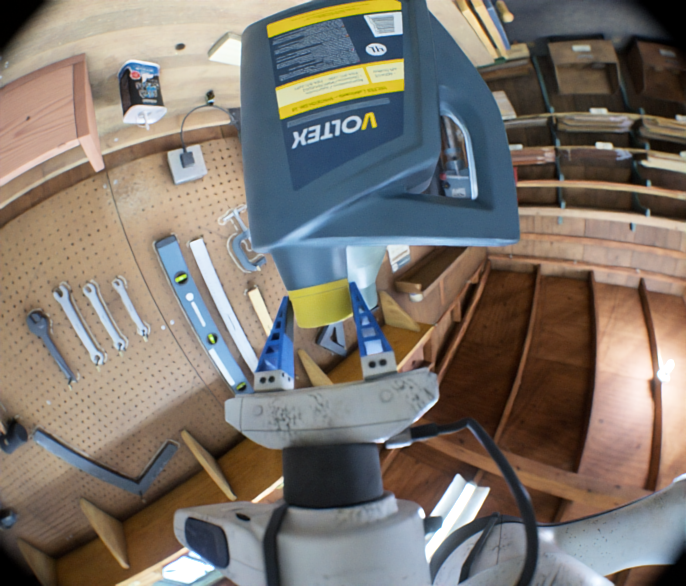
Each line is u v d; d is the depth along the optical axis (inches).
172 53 7.81
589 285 69.05
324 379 31.90
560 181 55.20
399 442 4.22
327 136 4.92
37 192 9.11
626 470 23.21
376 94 4.59
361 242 6.08
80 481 11.97
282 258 6.19
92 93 6.48
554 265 81.74
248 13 7.07
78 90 4.19
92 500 12.42
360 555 2.12
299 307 6.57
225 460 25.63
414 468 57.35
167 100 12.87
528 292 85.37
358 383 5.16
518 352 69.40
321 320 6.40
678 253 32.34
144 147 16.30
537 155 58.65
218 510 3.51
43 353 11.07
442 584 2.75
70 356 13.38
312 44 4.44
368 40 4.25
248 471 23.83
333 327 36.45
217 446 25.89
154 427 20.01
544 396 53.70
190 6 4.69
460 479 32.36
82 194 12.53
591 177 53.57
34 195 8.93
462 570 2.54
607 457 29.59
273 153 5.15
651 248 42.77
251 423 4.56
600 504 20.02
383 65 4.39
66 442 11.85
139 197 16.86
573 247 71.82
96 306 15.00
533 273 91.11
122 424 17.28
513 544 2.74
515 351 70.28
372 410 4.29
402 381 4.51
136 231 17.38
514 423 53.30
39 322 10.45
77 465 11.96
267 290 29.03
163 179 18.13
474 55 14.98
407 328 43.92
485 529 3.95
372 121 4.73
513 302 85.90
